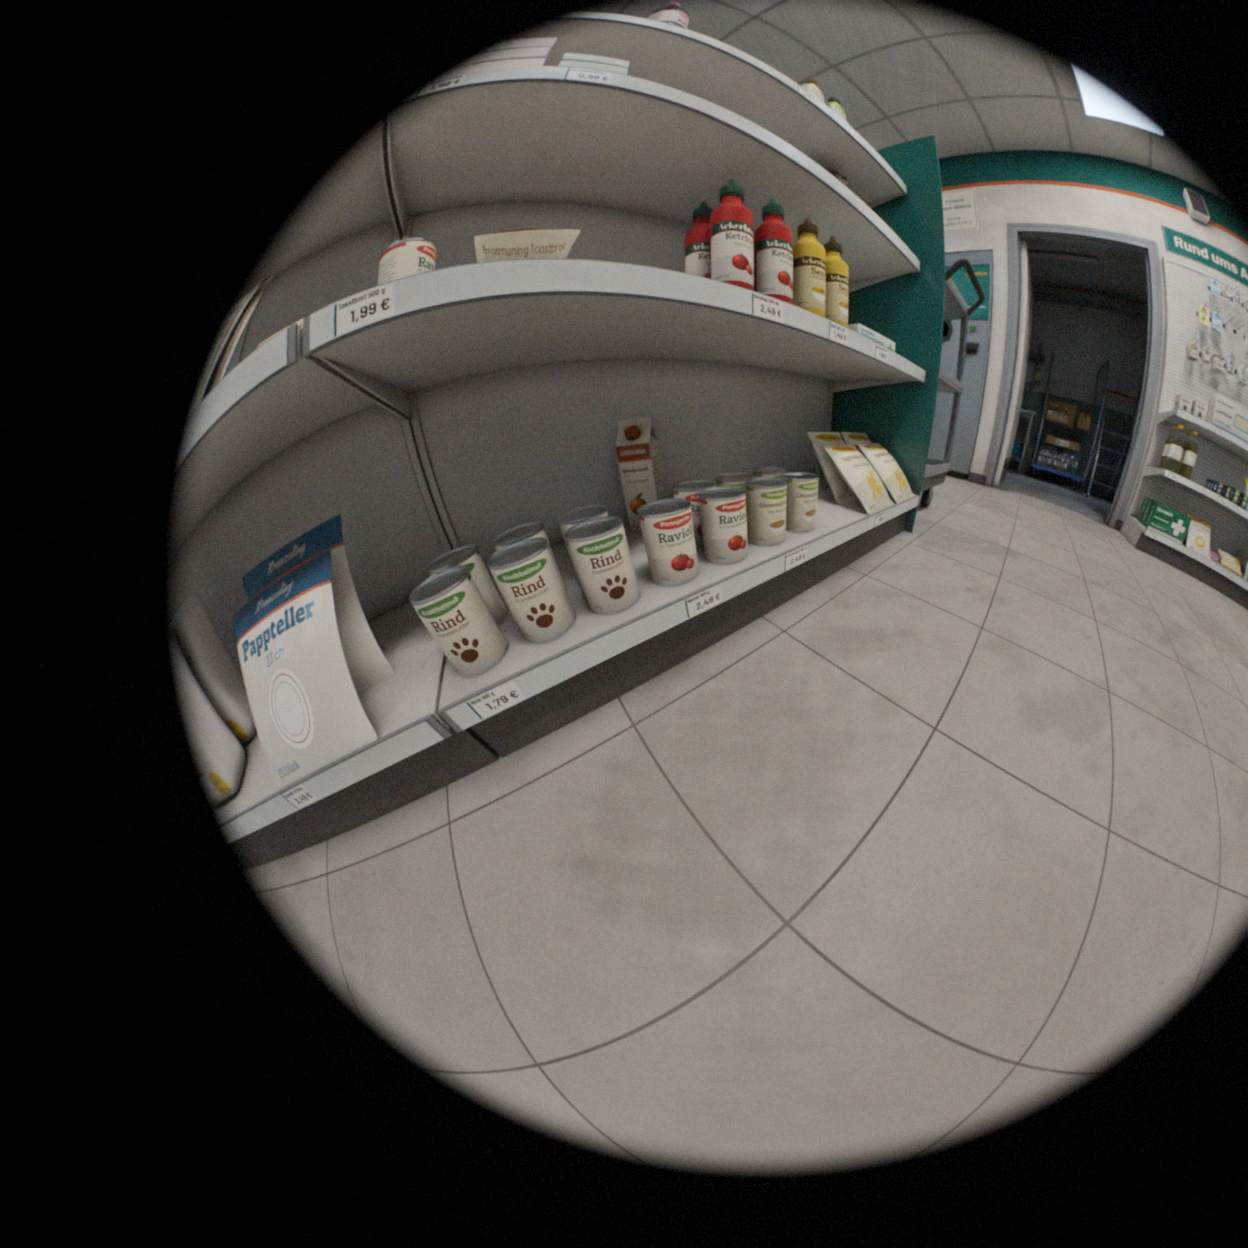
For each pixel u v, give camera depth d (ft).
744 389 2.351
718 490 1.487
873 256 1.689
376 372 0.418
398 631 0.907
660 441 2.059
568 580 1.368
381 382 0.501
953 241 3.822
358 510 0.763
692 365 1.942
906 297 2.018
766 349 1.660
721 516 1.354
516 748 0.946
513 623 1.047
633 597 1.179
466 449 1.165
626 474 1.714
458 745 0.741
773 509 1.576
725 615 1.602
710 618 1.528
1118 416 6.626
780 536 1.693
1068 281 5.137
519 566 0.802
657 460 1.835
